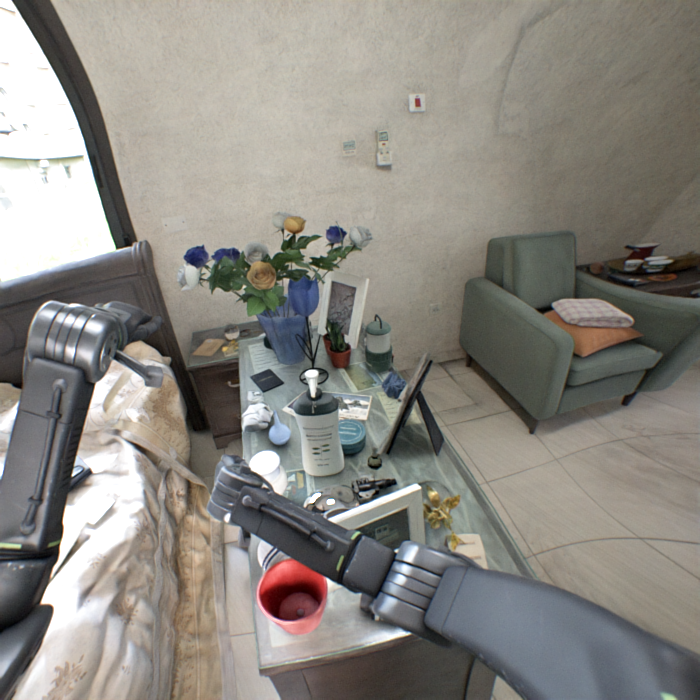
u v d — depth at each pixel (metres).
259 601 0.544
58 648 0.804
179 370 1.992
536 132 1.796
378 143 1.724
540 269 1.893
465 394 2.187
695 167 2.062
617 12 1.661
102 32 1.380
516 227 2.072
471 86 1.644
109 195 1.685
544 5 1.581
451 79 1.617
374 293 2.163
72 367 0.326
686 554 1.320
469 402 2.125
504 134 1.780
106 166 1.608
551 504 1.488
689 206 2.100
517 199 1.981
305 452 0.823
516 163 1.869
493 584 0.267
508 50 1.609
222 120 1.600
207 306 2.051
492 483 1.650
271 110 1.607
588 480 1.546
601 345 1.596
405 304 2.232
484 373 2.328
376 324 1.106
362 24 1.468
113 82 1.443
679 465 1.583
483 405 2.087
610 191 2.033
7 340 1.784
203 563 1.519
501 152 1.829
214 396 1.898
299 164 1.752
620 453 1.640
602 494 1.481
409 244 2.041
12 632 0.286
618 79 1.768
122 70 1.428
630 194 2.066
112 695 0.821
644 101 1.841
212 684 1.118
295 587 0.628
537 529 1.407
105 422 1.391
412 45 1.529
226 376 1.847
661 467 1.574
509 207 2.002
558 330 1.543
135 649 0.918
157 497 1.398
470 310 2.126
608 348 1.655
